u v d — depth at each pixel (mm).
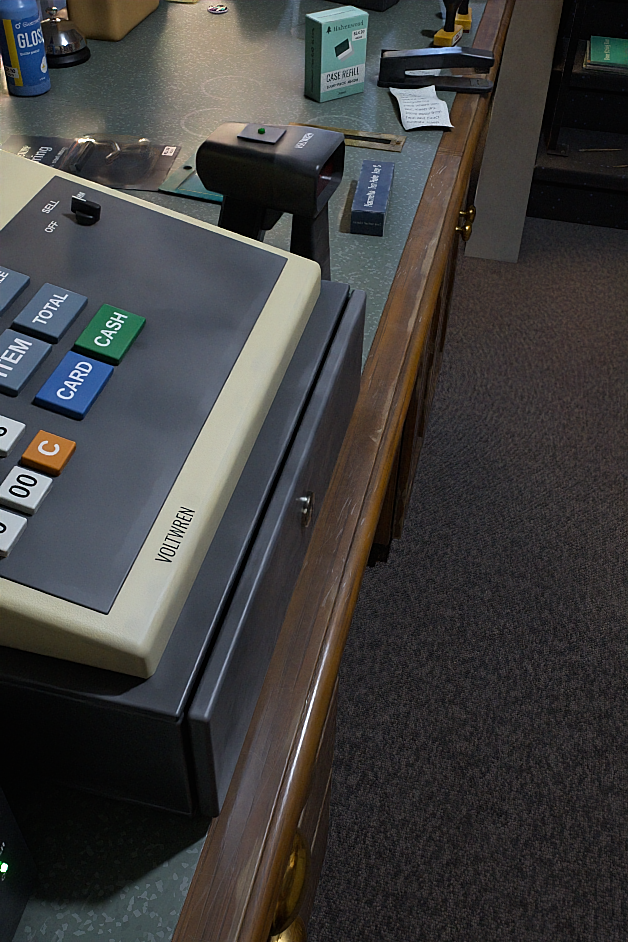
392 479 1605
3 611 398
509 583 1779
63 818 472
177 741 413
